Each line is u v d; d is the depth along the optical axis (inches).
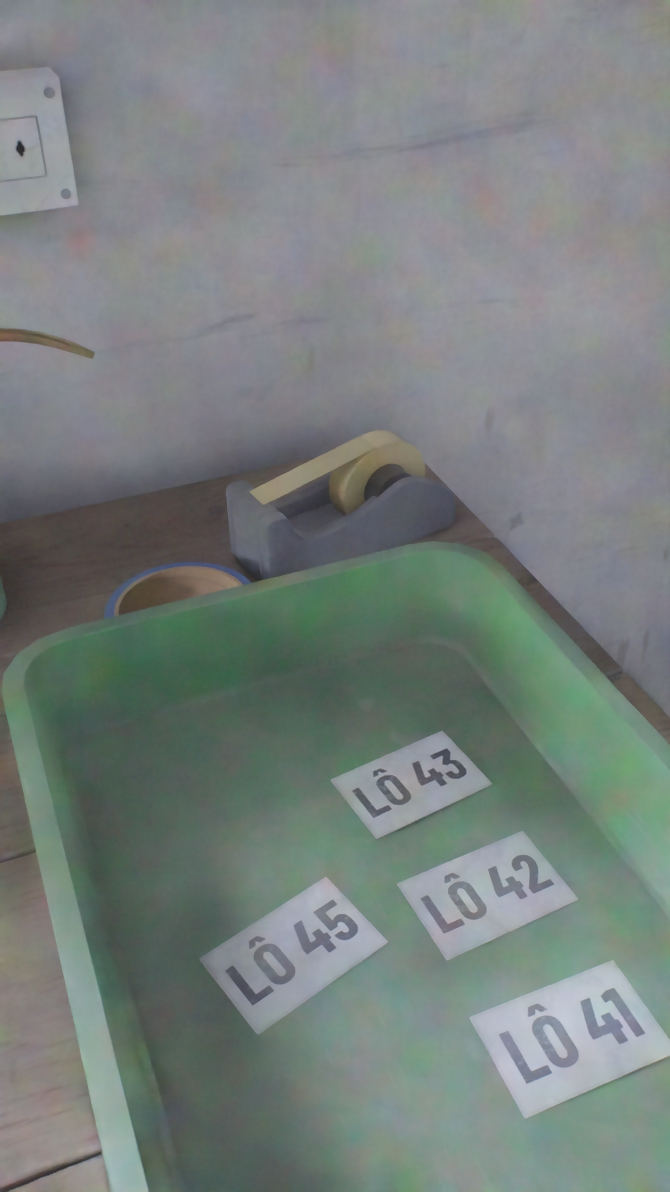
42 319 27.41
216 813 20.53
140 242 27.24
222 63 25.55
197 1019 17.02
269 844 19.89
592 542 40.21
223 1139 15.47
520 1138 15.41
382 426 33.43
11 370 27.86
